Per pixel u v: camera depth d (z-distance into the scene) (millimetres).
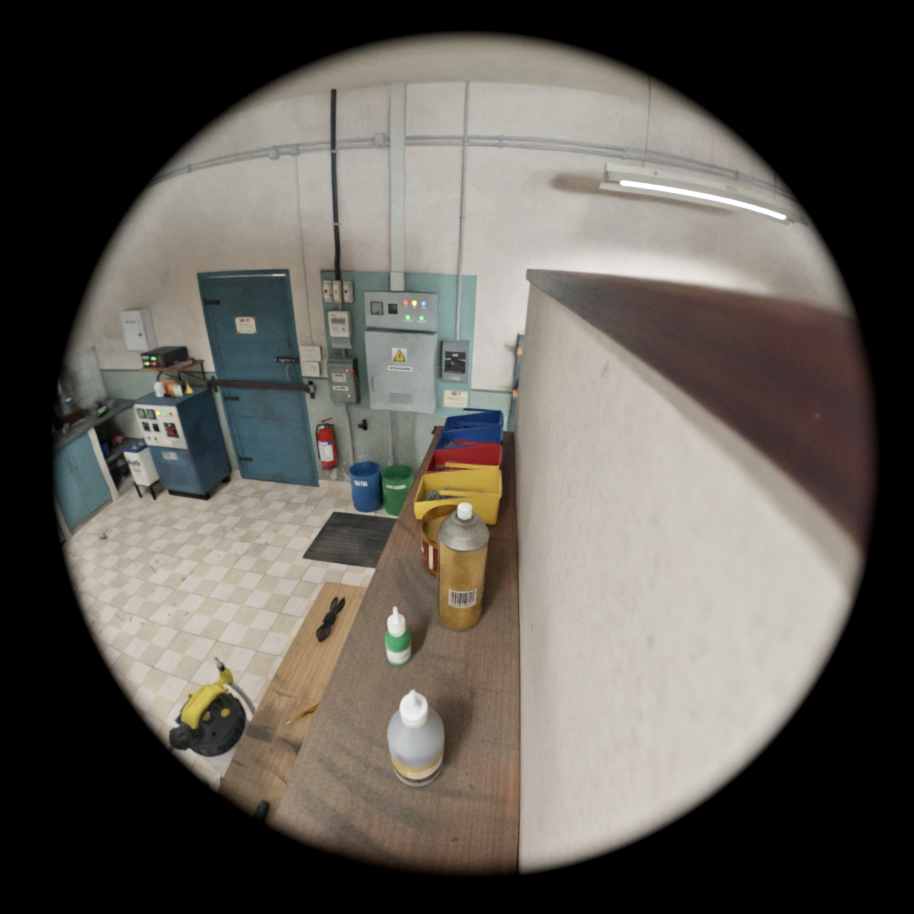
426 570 594
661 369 110
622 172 1740
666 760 96
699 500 103
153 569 2588
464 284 2698
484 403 3148
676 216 2343
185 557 2744
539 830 226
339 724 377
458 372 2893
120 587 2376
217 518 3211
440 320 2838
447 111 2202
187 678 1885
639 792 106
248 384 3231
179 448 3138
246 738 955
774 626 66
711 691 83
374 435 3410
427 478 782
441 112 2208
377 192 2487
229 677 1296
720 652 83
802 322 53
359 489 3297
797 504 65
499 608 536
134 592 2363
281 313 2969
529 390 705
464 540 427
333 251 2705
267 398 3353
